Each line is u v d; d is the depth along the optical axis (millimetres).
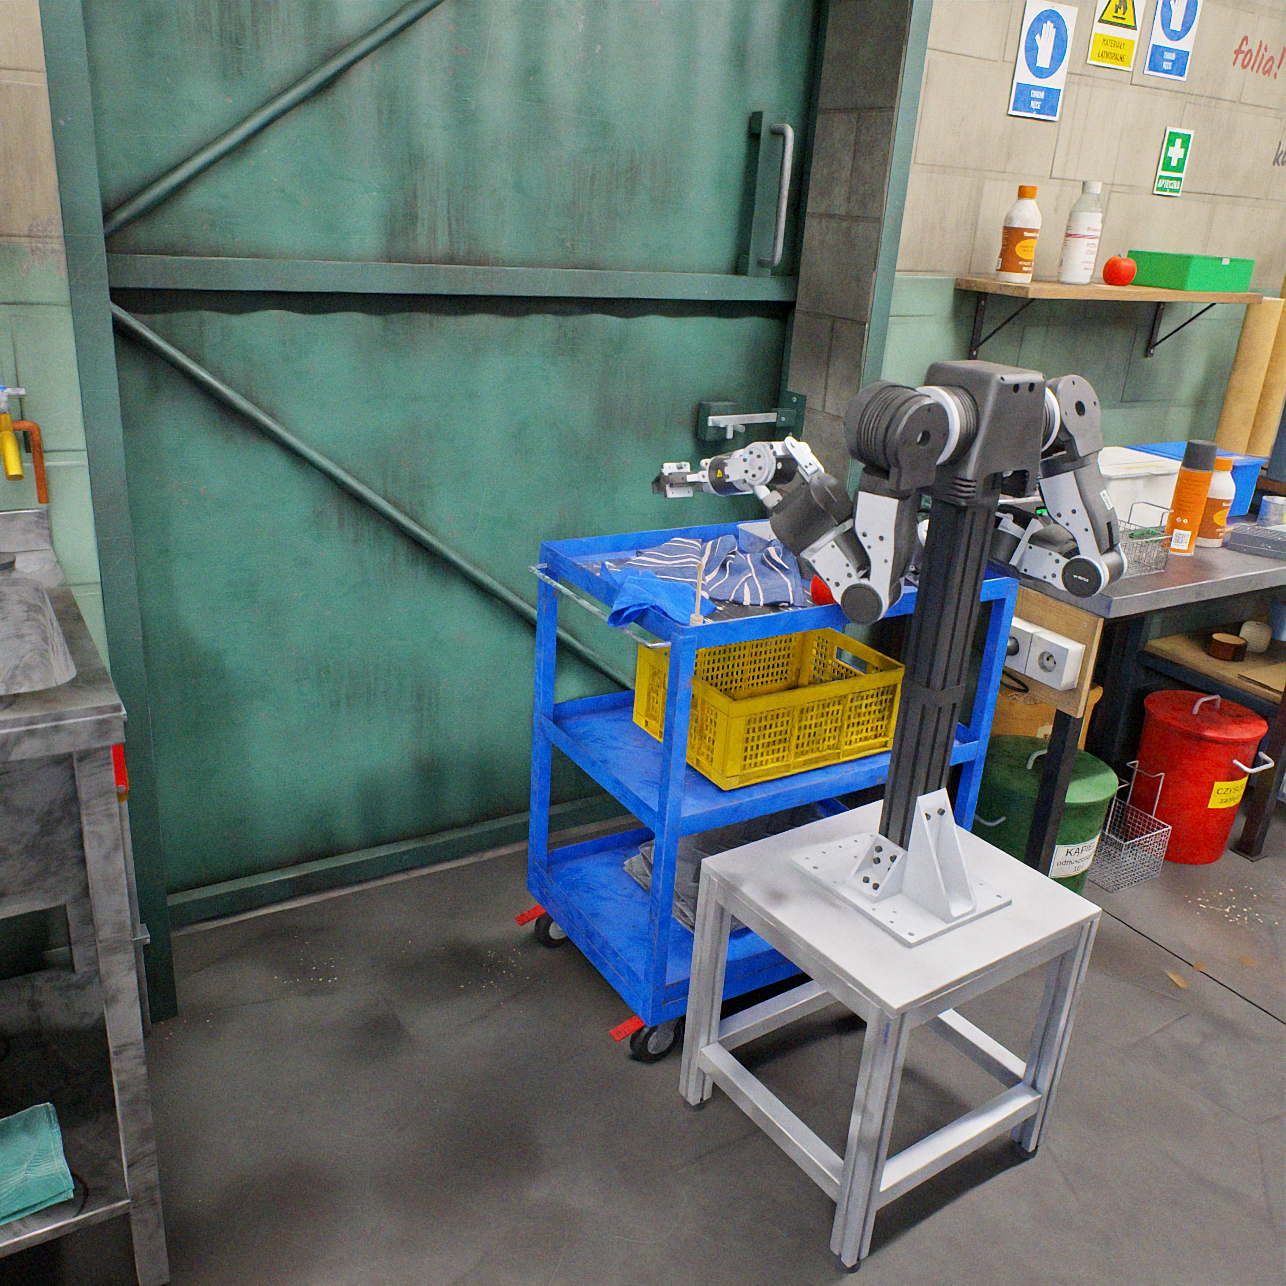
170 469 2025
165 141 1845
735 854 1798
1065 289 2330
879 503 1426
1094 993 2301
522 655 2535
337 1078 1944
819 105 2390
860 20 2261
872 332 2362
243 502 2111
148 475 2004
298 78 1920
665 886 1844
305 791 2369
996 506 1530
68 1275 1568
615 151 2248
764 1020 1952
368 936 2312
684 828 1823
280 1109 1871
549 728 2109
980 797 2487
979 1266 1683
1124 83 2502
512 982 2209
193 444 2022
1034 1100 1818
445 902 2439
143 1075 1408
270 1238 1644
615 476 2514
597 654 2653
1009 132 2378
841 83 2328
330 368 2106
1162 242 2741
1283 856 2867
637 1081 1986
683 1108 1934
